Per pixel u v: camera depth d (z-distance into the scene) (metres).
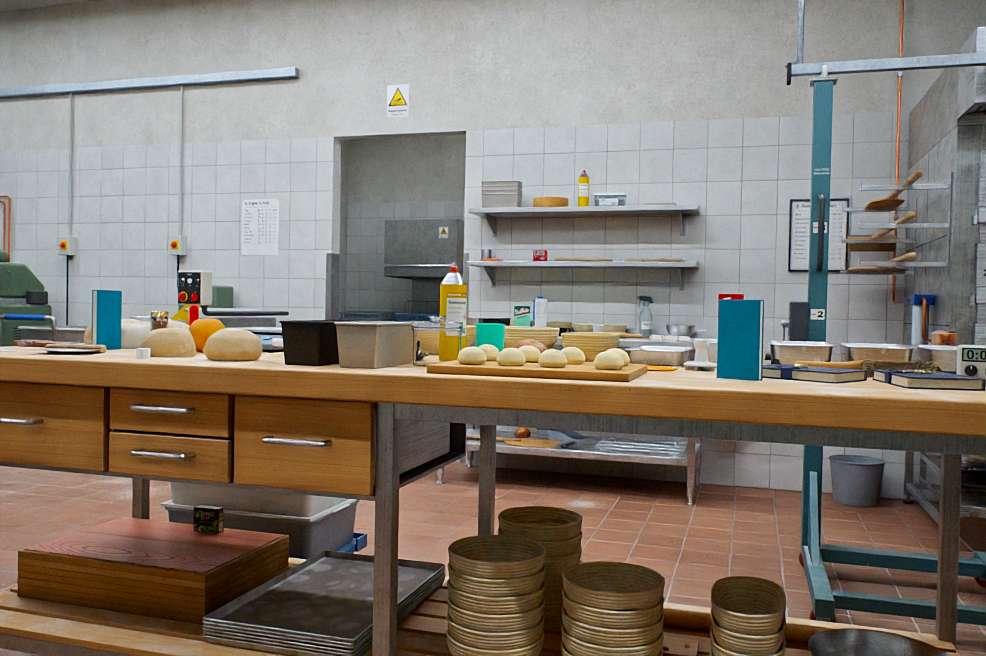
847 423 1.450
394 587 1.782
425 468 2.088
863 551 3.271
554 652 1.999
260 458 1.825
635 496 4.702
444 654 1.963
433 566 2.450
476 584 1.776
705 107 5.052
